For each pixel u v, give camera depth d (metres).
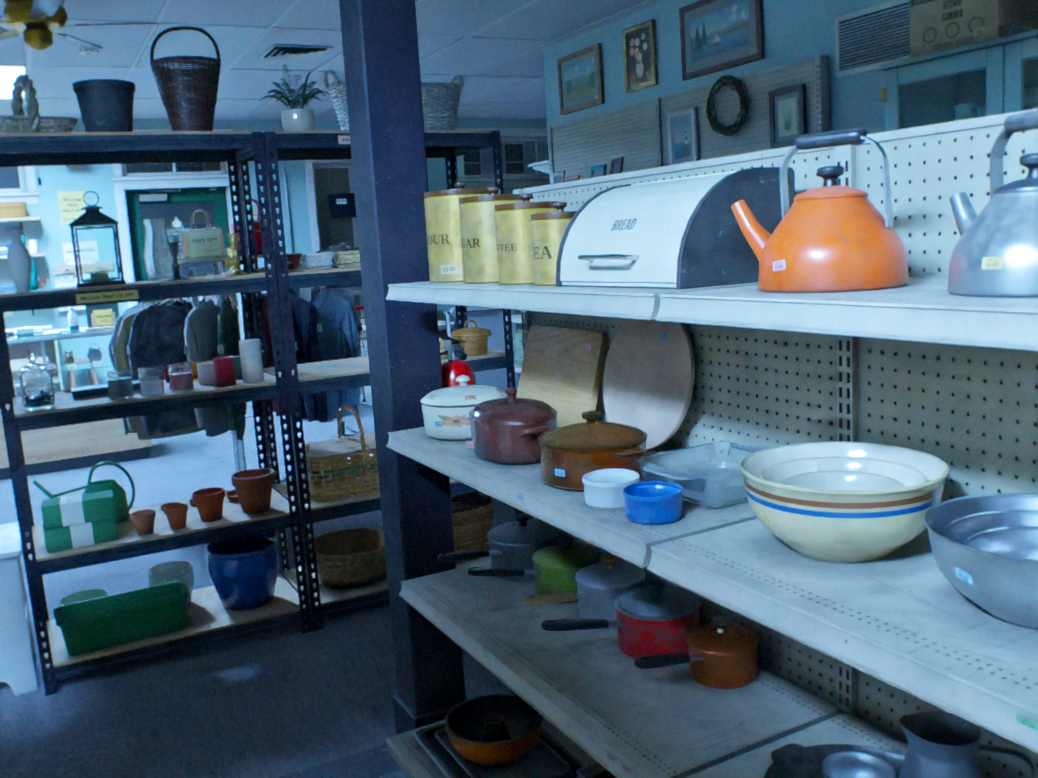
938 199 1.302
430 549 2.473
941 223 1.303
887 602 1.076
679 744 1.503
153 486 5.866
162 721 2.838
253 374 3.310
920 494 1.139
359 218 2.404
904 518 1.141
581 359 2.141
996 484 1.278
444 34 5.623
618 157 5.581
